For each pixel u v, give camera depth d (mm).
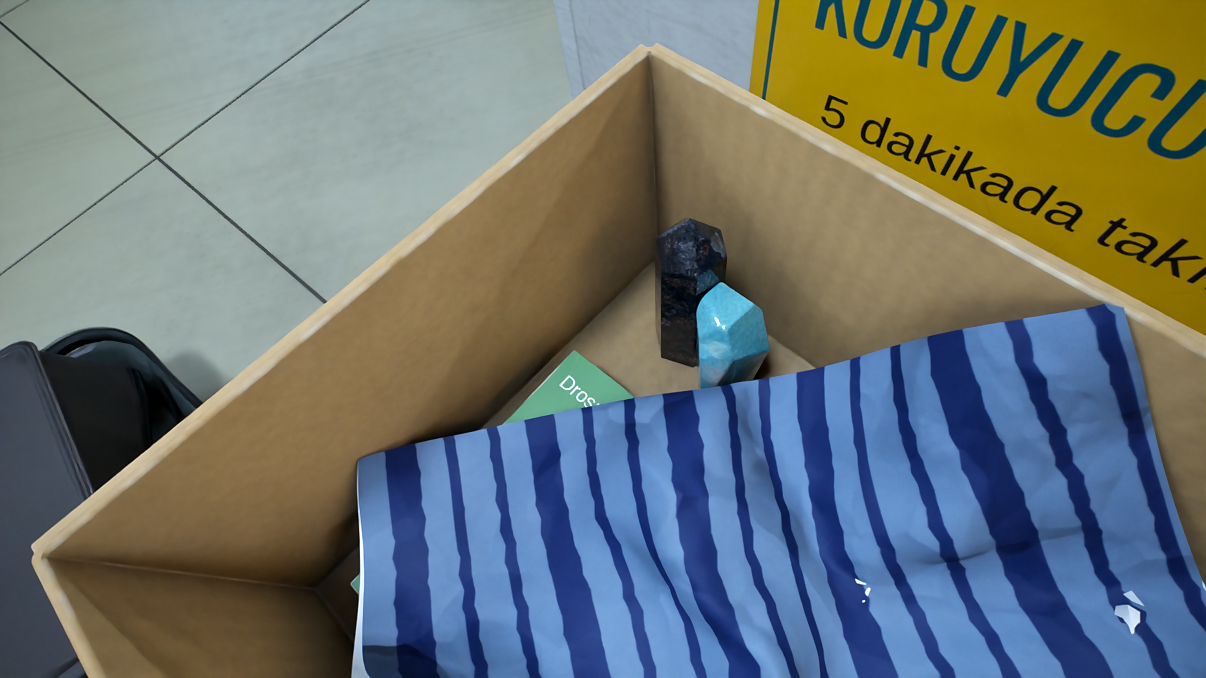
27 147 942
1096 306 174
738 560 235
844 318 274
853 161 205
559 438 284
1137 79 220
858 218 222
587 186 265
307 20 1014
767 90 338
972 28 243
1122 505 204
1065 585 225
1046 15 223
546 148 228
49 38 1068
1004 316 205
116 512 182
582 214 276
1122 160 243
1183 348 167
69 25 1080
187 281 789
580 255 297
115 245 831
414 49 953
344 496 271
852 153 207
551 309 309
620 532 254
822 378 263
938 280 215
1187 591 211
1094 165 252
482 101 884
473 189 217
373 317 214
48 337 771
